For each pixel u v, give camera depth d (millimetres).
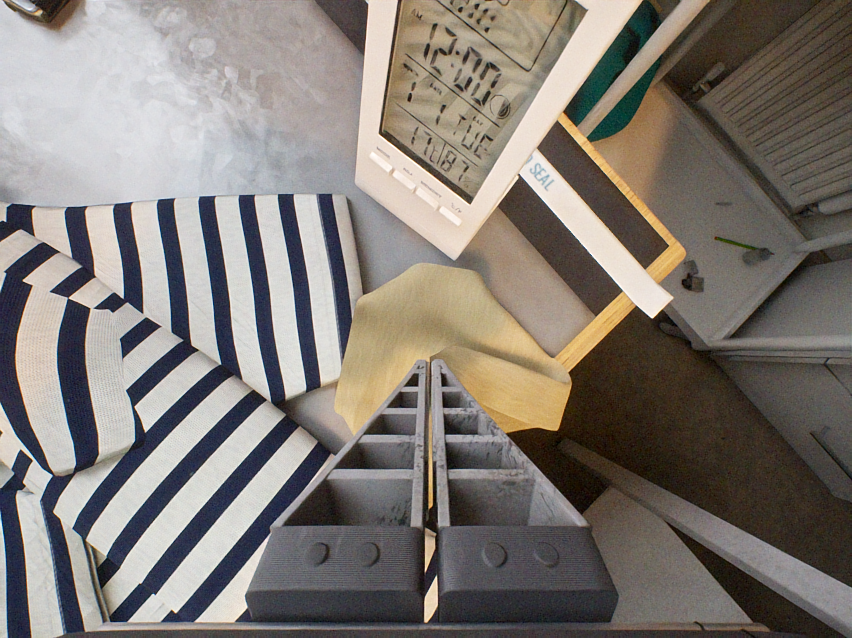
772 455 1023
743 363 917
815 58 699
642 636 55
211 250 193
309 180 206
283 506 159
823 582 370
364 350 193
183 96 203
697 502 990
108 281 179
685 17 470
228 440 164
